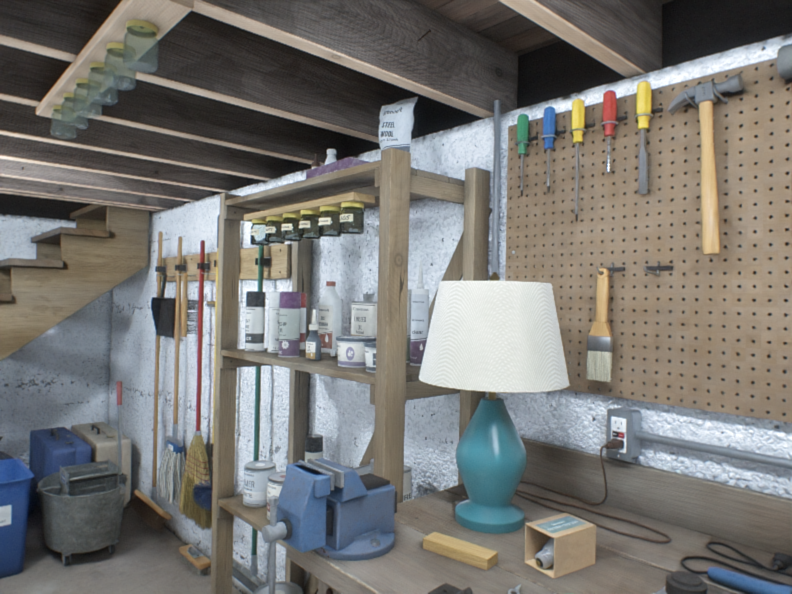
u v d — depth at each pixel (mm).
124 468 3456
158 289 3230
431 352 1093
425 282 1717
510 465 1076
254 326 1872
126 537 3076
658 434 1190
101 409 4086
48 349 3860
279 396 2337
